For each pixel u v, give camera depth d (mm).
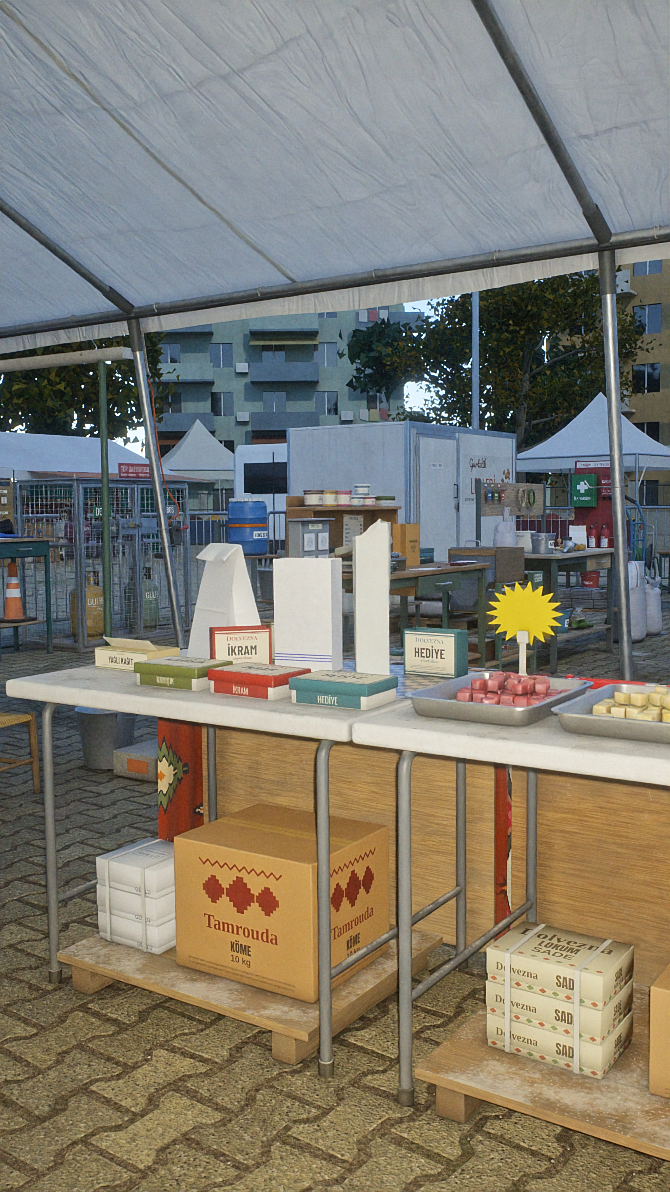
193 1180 1826
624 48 2595
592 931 2503
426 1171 1844
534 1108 1888
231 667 2357
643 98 2739
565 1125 1857
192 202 3535
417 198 3279
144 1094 2095
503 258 3456
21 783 4492
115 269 4141
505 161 3064
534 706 1933
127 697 2329
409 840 2010
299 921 2284
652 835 2406
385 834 2518
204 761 3135
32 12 2802
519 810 2584
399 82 2833
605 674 7178
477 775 2640
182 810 3126
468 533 11844
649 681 6874
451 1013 2415
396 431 10729
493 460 12304
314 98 2922
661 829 2393
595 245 3287
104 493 4655
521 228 3352
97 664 2734
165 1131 1970
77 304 4478
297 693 2201
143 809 4077
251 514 7501
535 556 7236
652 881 2414
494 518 12385
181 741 3112
